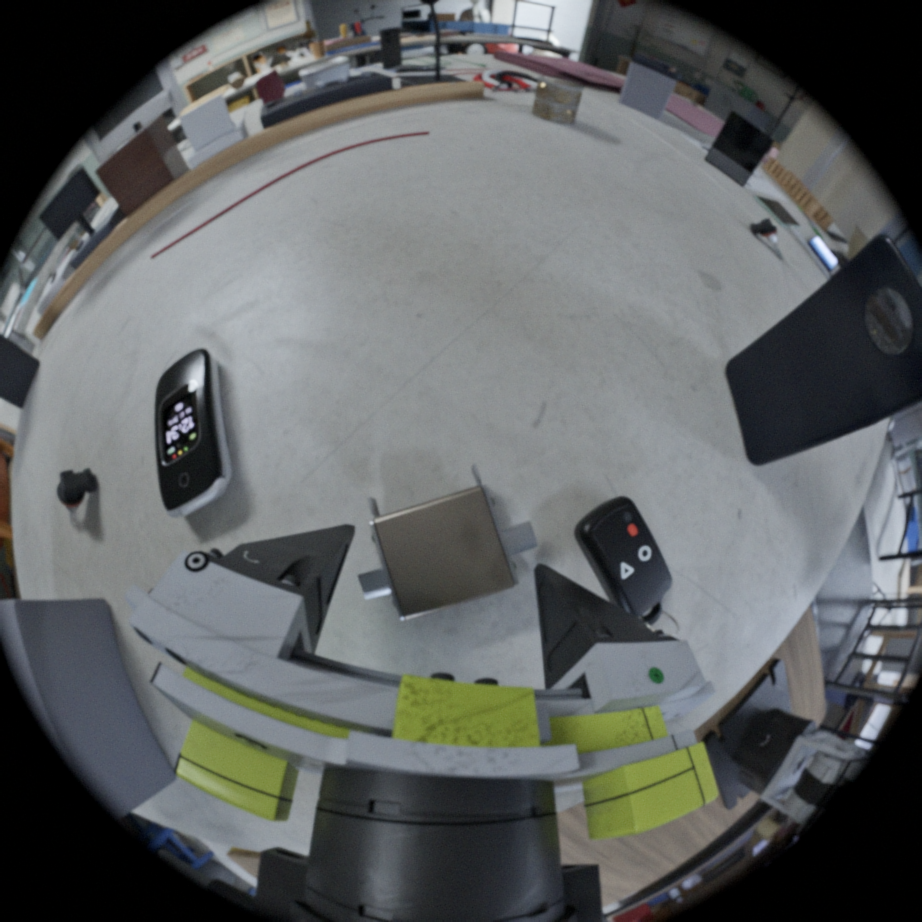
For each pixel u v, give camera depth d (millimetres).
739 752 166
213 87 745
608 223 220
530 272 199
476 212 214
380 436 169
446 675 61
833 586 595
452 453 169
